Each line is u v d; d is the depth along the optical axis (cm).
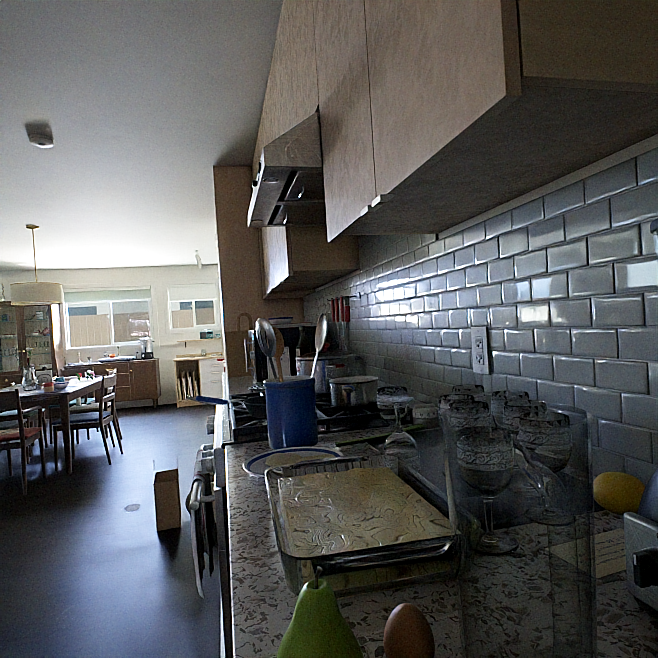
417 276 150.5
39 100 237.9
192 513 145.8
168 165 340.3
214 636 187.1
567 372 87.7
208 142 303.7
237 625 47.3
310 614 34.1
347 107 102.9
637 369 72.8
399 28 73.3
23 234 525.2
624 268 73.9
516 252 100.2
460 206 104.7
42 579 240.9
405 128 73.5
